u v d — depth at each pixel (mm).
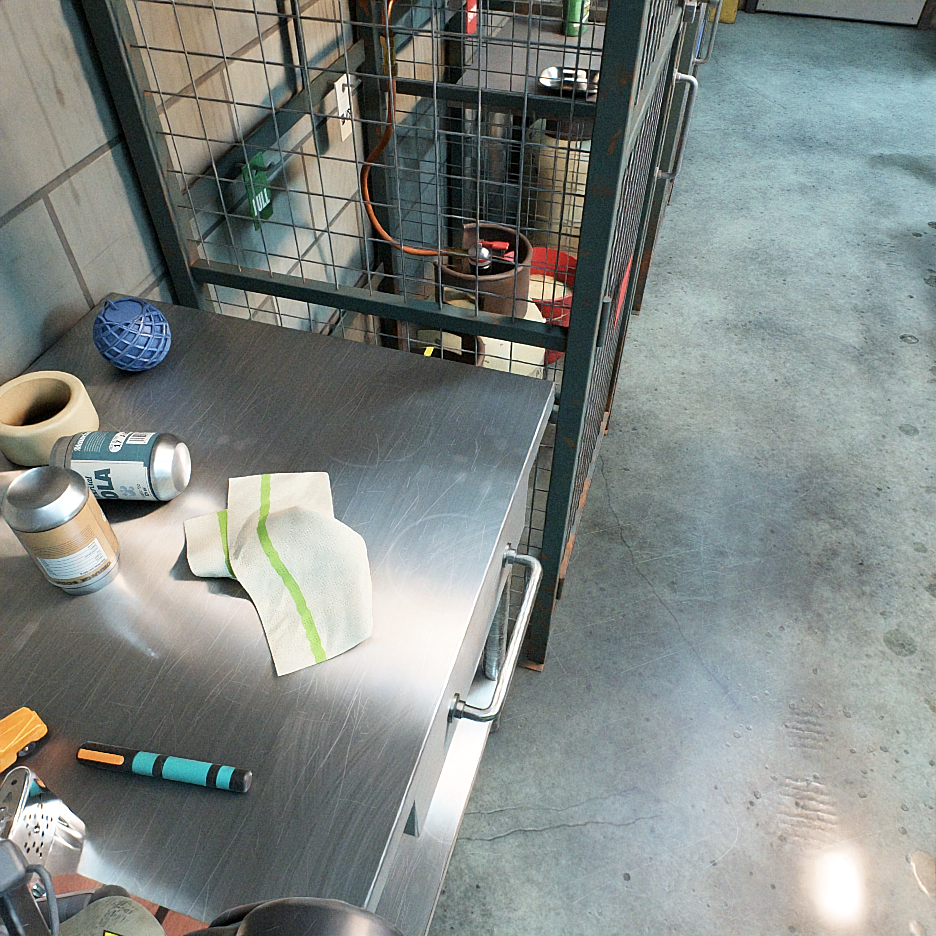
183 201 1047
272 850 541
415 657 644
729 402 2119
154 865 534
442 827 1151
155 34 994
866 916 1265
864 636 1621
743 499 1880
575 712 1506
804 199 2888
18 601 682
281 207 1399
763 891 1291
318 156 914
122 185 998
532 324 998
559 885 1297
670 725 1488
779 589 1701
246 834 548
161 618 669
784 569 1738
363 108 1634
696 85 1364
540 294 2177
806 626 1637
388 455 803
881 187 2951
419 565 708
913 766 1434
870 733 1477
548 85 1542
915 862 1321
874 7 4149
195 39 1071
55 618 670
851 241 2686
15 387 807
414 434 825
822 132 3281
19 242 863
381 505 757
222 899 520
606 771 1428
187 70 1069
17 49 806
